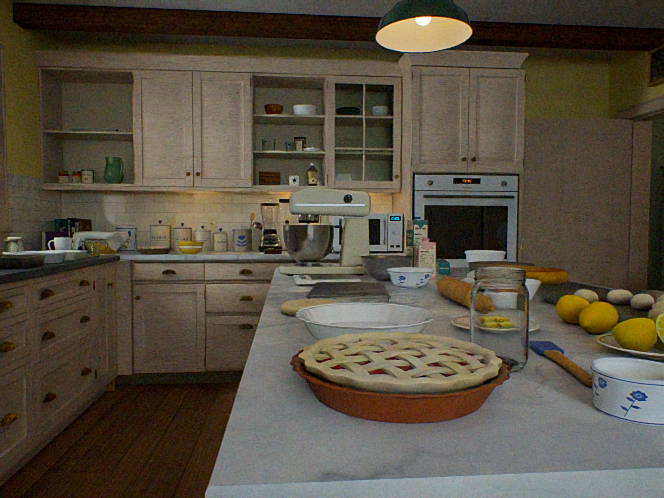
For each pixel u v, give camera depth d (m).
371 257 1.906
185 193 4.008
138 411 3.009
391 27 1.910
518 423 0.498
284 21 3.391
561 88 4.250
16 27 3.285
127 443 2.565
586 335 0.905
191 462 2.361
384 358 0.574
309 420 0.504
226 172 3.694
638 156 4.075
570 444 0.450
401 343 0.633
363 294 1.301
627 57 4.052
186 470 2.284
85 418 2.897
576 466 0.409
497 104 3.570
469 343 0.633
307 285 1.663
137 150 3.630
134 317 3.417
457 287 1.250
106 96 3.921
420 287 1.594
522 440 0.458
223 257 3.429
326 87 3.749
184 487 2.135
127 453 2.453
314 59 3.667
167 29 3.360
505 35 3.528
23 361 2.190
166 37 3.832
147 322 3.428
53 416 2.469
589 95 4.274
